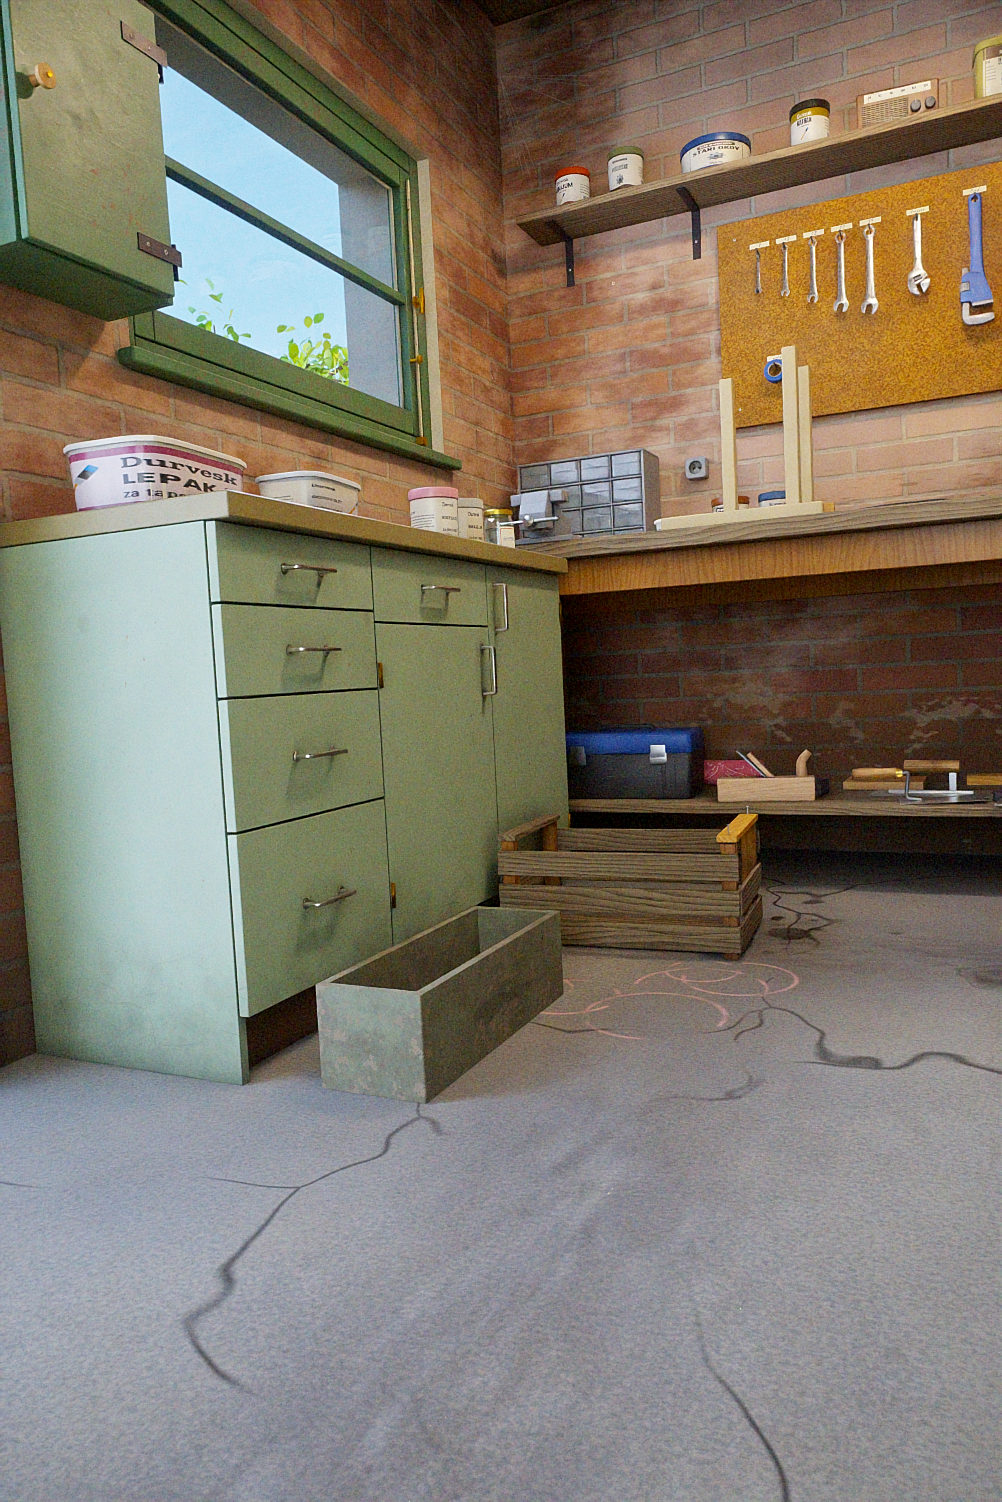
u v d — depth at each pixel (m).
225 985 1.508
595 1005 1.793
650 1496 0.729
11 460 1.669
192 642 1.479
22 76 1.487
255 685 1.519
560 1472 0.755
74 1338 0.940
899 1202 1.102
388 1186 1.192
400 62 2.787
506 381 3.367
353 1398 0.844
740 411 3.074
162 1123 1.396
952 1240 1.026
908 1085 1.398
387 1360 0.889
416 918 1.928
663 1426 0.796
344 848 1.719
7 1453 0.802
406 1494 0.742
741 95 3.024
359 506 2.580
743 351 3.056
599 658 3.360
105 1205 1.181
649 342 3.201
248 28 2.271
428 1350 0.899
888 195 2.856
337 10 2.521
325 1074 1.483
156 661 1.510
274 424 2.280
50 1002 1.666
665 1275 0.992
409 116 2.827
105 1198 1.197
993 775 2.796
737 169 2.862
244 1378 0.875
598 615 3.348
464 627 2.117
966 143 2.779
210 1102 1.458
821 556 2.479
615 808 2.766
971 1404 0.802
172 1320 0.960
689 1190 1.149
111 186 1.635
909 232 2.842
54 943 1.650
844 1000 1.754
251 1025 1.585
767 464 3.084
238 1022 1.505
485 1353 0.891
